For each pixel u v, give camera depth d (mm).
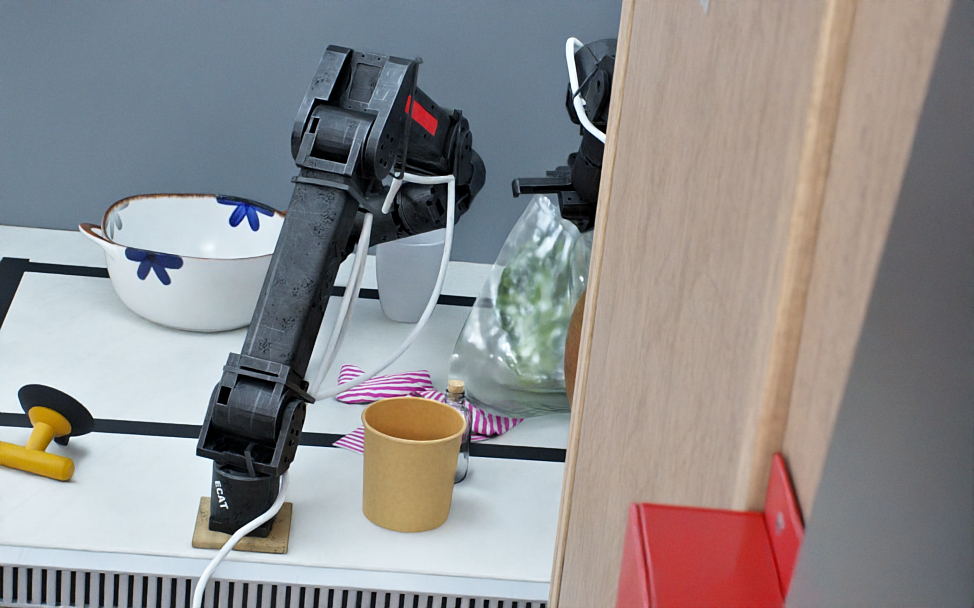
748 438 686
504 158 2549
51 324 2295
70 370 2190
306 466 2041
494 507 2002
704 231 856
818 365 621
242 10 2467
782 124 691
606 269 1283
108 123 2513
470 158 2202
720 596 616
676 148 979
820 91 628
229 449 1889
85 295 2380
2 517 1887
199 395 2165
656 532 650
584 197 2078
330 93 1946
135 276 2275
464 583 1867
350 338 2343
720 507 748
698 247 870
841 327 593
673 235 960
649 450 976
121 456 2021
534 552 1927
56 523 1887
